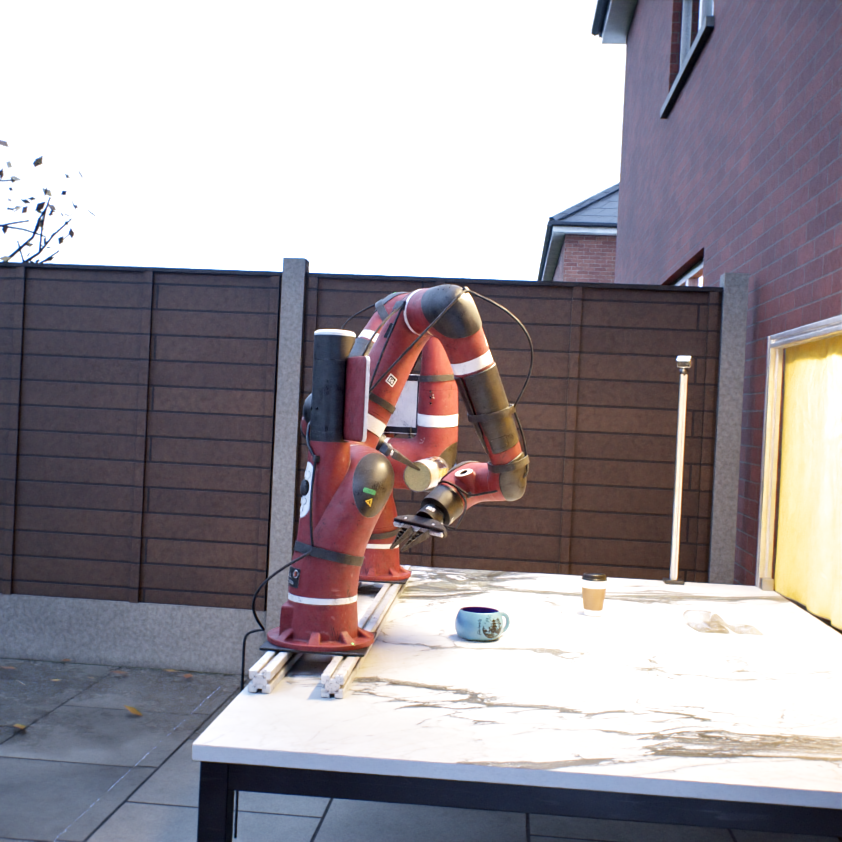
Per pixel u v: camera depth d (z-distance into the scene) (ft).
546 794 4.924
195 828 9.608
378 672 6.557
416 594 9.408
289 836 9.529
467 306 7.027
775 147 13.956
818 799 4.794
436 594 9.456
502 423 7.225
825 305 11.341
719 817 4.862
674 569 10.757
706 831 10.109
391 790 4.982
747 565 14.407
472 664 6.883
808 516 9.788
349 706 5.781
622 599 9.658
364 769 4.959
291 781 5.020
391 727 5.435
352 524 6.521
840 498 8.847
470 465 7.675
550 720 5.696
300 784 5.017
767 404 10.694
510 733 5.429
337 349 6.589
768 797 4.812
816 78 12.128
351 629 6.612
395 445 8.986
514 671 6.748
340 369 6.600
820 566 9.256
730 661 7.328
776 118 13.978
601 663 7.084
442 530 7.227
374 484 6.605
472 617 7.550
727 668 7.112
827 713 6.101
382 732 5.344
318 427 6.610
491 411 7.182
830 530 9.136
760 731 5.676
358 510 6.537
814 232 11.903
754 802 4.820
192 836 9.428
